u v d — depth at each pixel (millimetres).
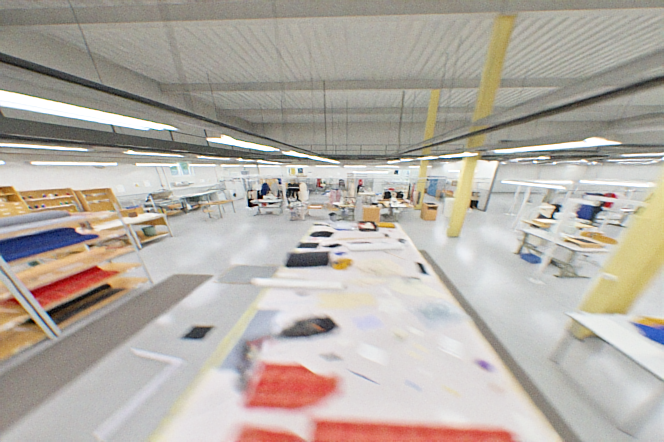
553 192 7592
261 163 15646
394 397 1098
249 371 1129
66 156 5307
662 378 1292
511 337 2325
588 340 2288
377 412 1031
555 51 5517
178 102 8579
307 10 3901
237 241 5294
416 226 6701
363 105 10378
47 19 4135
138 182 7077
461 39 5101
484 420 999
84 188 5673
